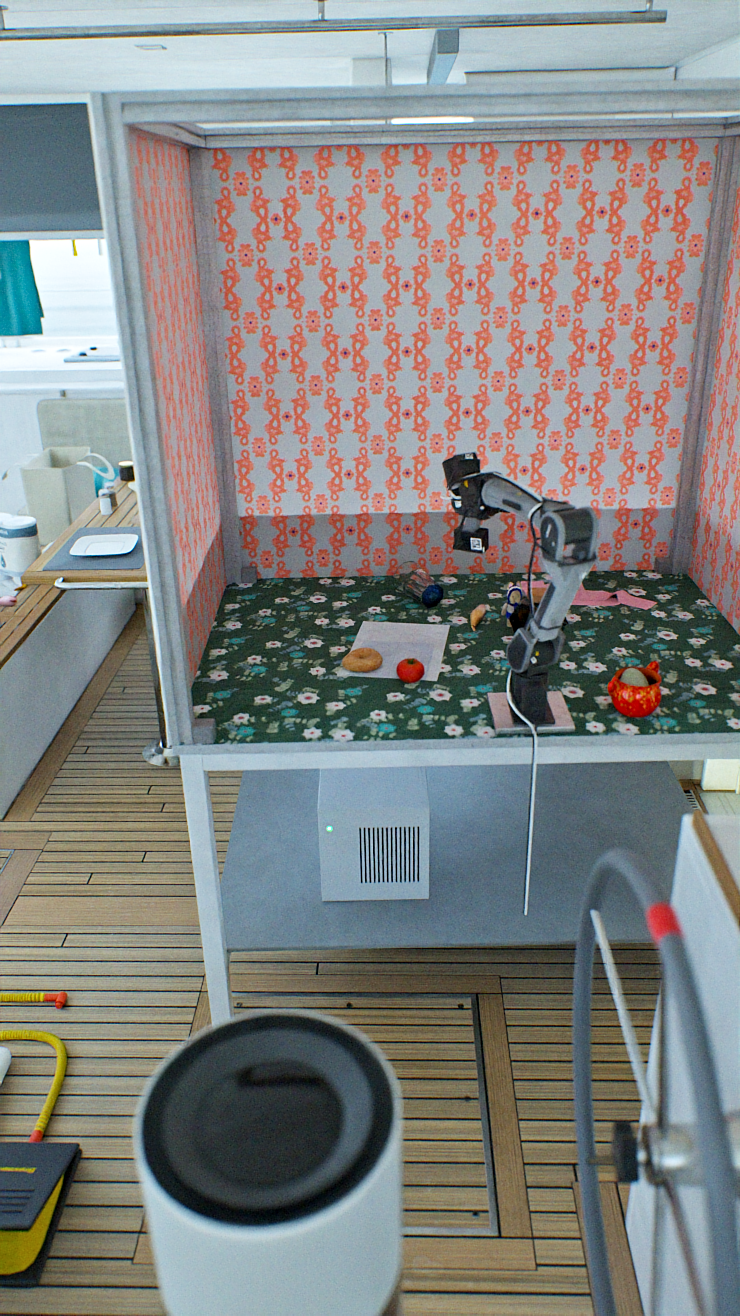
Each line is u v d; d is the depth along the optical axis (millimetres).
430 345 2395
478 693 2019
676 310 2366
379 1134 874
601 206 2266
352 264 2314
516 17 2241
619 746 1875
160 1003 2305
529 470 2532
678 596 2475
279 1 2279
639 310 2365
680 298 2355
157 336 1803
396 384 2435
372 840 2196
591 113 1410
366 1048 962
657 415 2474
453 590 2543
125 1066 2139
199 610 2186
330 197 2252
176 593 1726
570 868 2360
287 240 2290
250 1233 787
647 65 3628
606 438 2498
